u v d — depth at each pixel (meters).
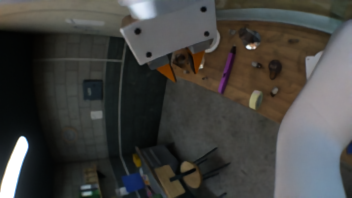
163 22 0.104
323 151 0.050
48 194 0.941
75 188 1.414
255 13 0.319
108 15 0.534
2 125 0.408
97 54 1.614
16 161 0.453
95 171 1.645
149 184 1.606
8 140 0.465
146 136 2.741
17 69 0.663
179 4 0.084
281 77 0.296
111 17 0.577
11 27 0.309
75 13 0.437
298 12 0.209
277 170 0.068
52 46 1.141
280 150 0.079
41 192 0.784
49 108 1.381
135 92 2.229
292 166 0.055
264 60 0.333
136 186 1.774
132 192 1.786
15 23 0.280
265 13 0.292
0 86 0.395
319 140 0.058
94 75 1.704
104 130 2.117
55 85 1.359
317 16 0.167
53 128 1.496
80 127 1.815
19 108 0.741
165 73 0.166
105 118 2.057
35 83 1.127
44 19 0.414
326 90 0.060
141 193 1.817
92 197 1.270
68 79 1.467
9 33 0.381
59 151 1.647
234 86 0.428
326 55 0.063
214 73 0.495
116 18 0.602
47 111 1.368
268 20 0.291
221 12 0.425
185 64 0.633
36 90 1.165
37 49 0.997
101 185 1.700
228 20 0.417
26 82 0.902
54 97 1.397
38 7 0.233
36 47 0.975
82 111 1.763
